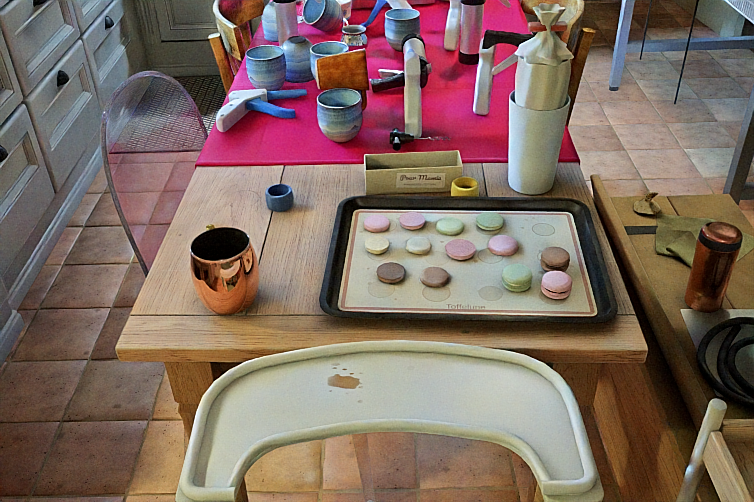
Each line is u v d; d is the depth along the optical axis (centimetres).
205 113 333.7
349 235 121.6
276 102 164.4
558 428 85.1
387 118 156.6
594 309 105.1
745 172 226.3
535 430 84.9
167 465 178.9
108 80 306.5
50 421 191.5
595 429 183.9
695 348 140.3
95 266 244.4
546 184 130.1
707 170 282.2
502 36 136.4
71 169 268.2
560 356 100.6
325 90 153.9
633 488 149.0
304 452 180.9
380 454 179.8
